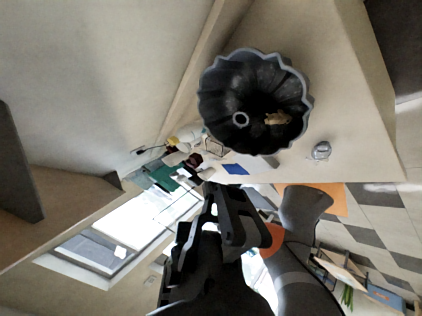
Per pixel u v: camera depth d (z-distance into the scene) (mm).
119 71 208
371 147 270
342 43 191
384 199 1229
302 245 520
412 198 1087
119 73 211
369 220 1535
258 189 2442
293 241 481
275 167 437
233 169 655
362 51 301
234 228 66
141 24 163
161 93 334
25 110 183
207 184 151
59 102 200
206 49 247
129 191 1909
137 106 328
